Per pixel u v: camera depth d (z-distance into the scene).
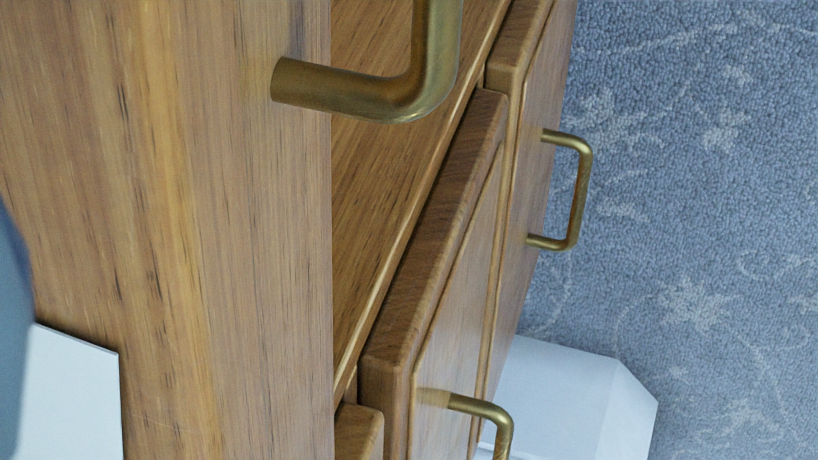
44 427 0.222
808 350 1.191
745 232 1.113
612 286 1.208
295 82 0.246
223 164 0.188
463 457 0.822
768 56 0.980
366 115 0.245
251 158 0.247
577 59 1.038
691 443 1.337
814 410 1.246
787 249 1.112
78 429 0.219
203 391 0.207
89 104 0.163
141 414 0.213
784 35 0.962
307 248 0.305
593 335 1.264
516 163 0.722
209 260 0.192
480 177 0.601
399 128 0.583
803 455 1.299
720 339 1.215
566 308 1.248
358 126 0.583
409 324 0.523
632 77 1.034
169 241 0.180
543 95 0.783
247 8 0.224
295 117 0.269
